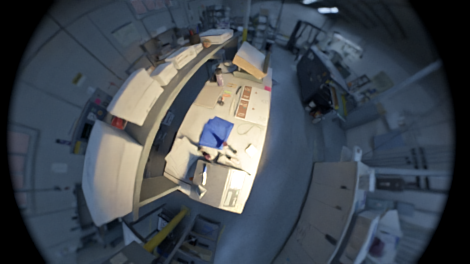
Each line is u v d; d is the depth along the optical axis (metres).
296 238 0.756
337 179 0.699
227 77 0.847
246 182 0.566
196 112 0.721
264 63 0.732
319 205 0.801
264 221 1.122
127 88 0.121
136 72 0.138
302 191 1.250
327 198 0.726
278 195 1.270
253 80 0.808
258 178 1.379
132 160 0.157
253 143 0.643
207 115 0.710
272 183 1.343
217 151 0.629
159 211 1.122
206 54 0.329
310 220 0.782
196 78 2.077
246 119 0.683
